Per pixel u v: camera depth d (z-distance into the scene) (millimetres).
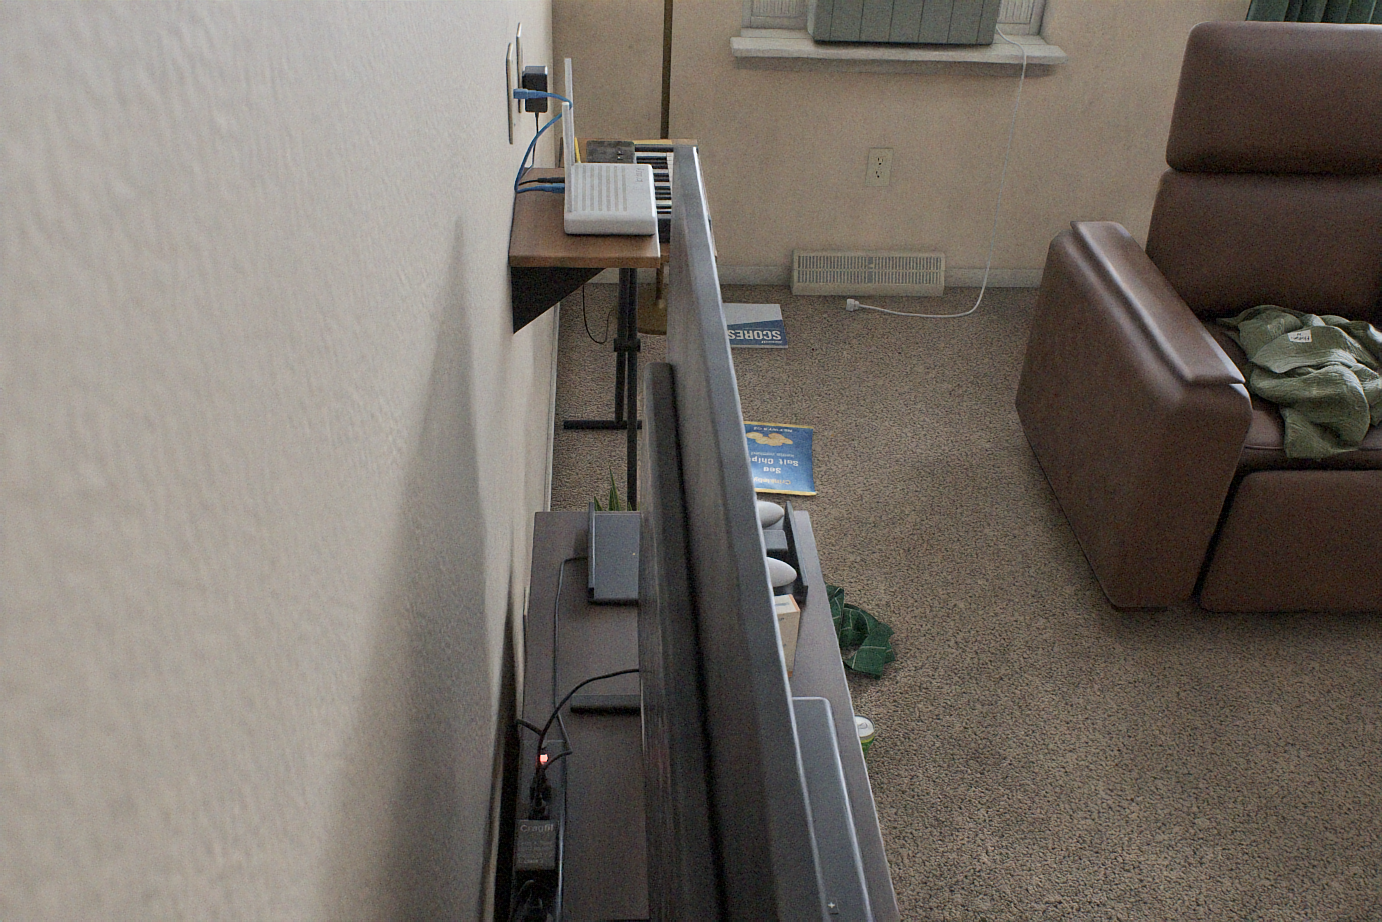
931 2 3374
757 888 598
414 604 805
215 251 382
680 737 853
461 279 1090
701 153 3665
